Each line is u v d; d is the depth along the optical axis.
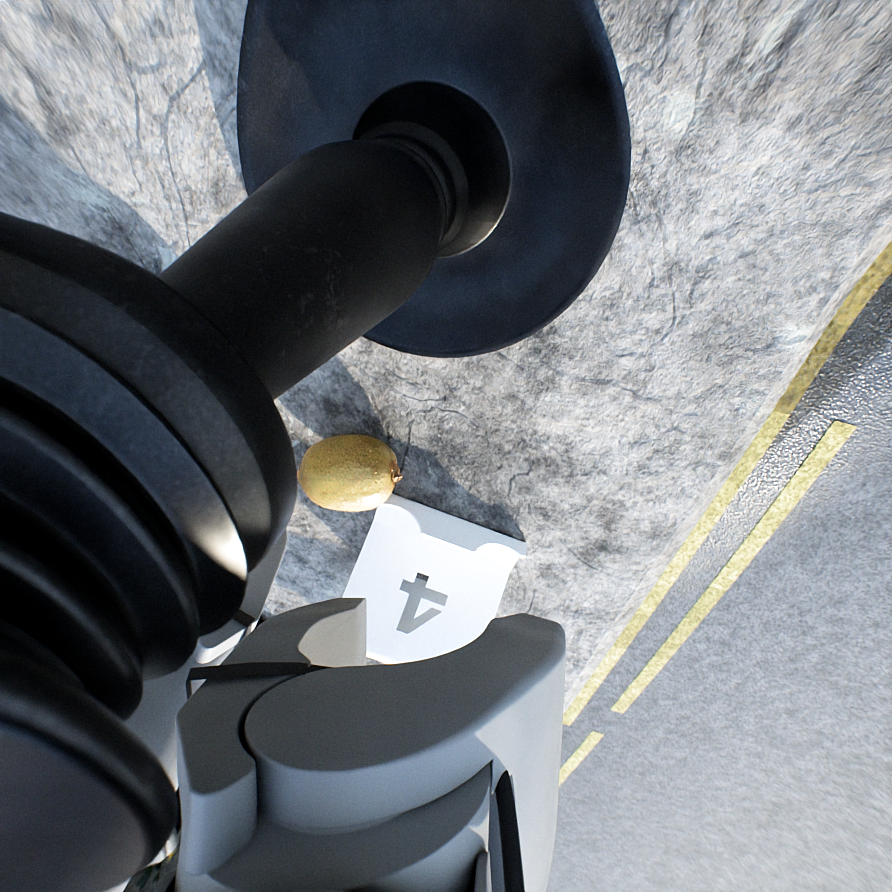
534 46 0.188
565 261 0.231
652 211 0.218
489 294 0.250
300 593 0.441
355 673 0.135
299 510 0.377
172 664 0.066
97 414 0.051
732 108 0.192
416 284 0.153
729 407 0.265
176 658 0.064
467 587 0.365
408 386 0.295
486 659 0.144
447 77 0.201
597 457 0.300
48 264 0.055
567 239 0.227
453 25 0.191
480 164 0.203
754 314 0.234
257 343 0.091
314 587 0.432
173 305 0.061
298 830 0.099
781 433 1.310
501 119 0.207
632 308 0.244
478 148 0.201
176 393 0.059
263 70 0.206
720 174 0.204
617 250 0.230
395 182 0.137
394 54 0.200
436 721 0.115
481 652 0.148
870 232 0.207
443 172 0.180
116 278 0.058
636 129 0.201
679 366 0.257
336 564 0.407
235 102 0.223
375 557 0.361
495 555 0.363
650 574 0.352
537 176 0.217
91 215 0.268
